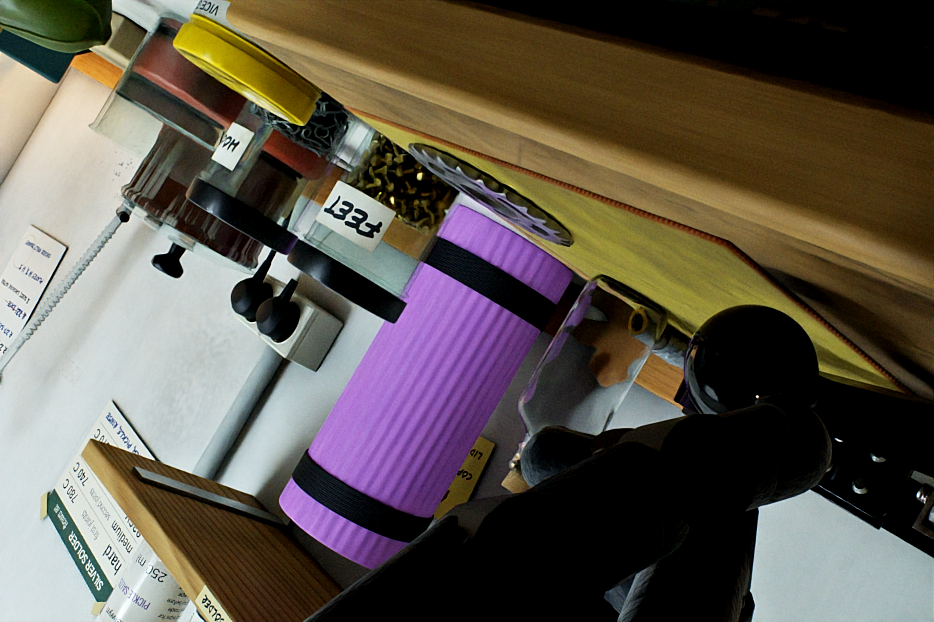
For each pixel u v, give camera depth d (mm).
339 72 371
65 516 1278
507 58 294
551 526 165
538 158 311
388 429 772
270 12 387
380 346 796
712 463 180
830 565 693
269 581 860
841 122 219
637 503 173
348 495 769
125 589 896
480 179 389
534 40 289
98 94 1682
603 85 266
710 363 261
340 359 1077
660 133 249
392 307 569
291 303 1077
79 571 1223
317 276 555
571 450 228
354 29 347
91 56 1692
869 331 276
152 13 756
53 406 1402
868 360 309
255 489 1083
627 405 839
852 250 211
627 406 839
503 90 290
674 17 305
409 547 168
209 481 1036
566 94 274
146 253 1400
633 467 177
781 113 229
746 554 197
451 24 316
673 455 178
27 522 1333
